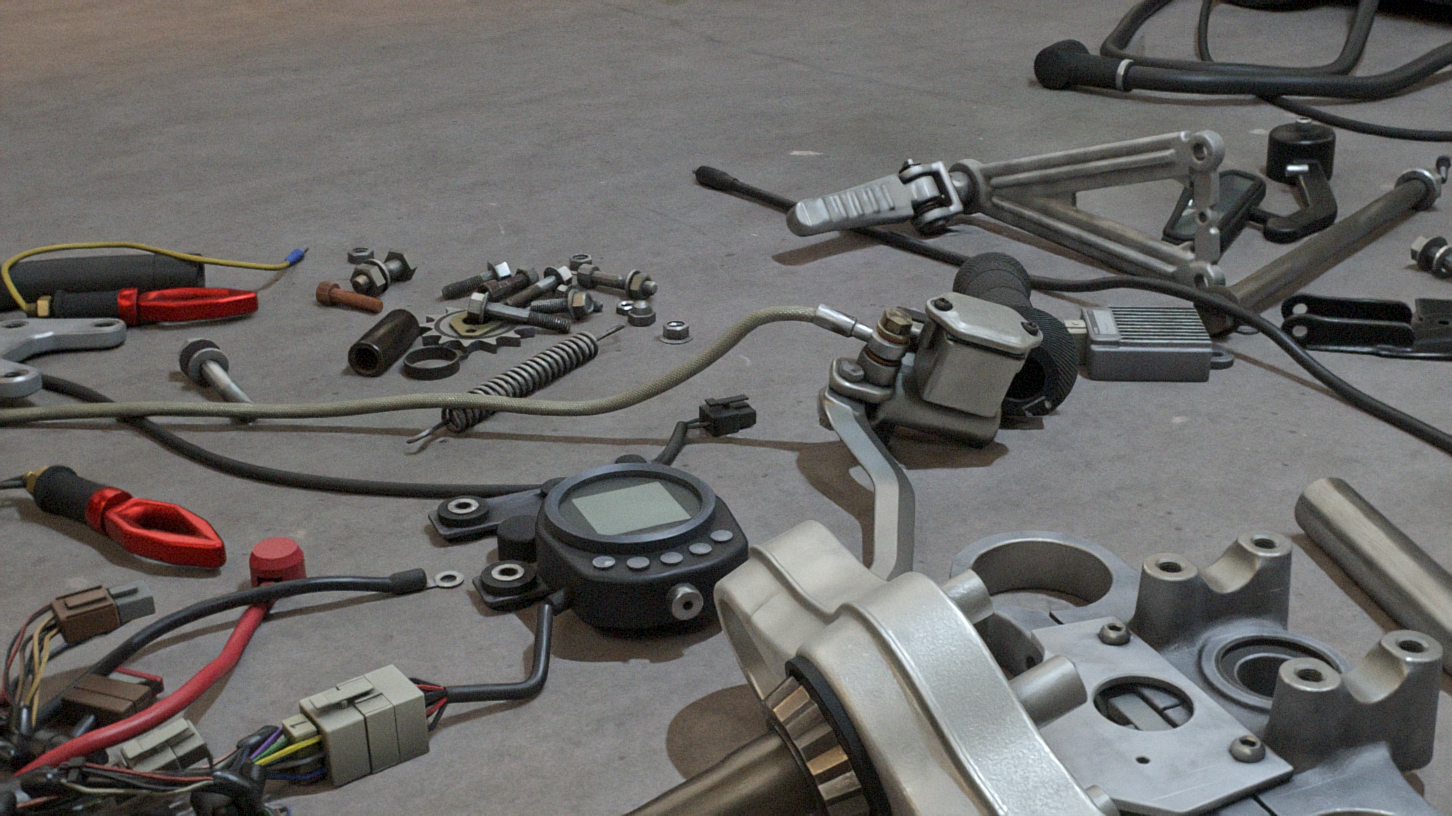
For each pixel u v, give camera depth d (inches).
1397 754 21.99
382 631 26.18
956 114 51.52
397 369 35.00
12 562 28.15
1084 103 52.47
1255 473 30.55
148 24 63.34
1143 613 23.84
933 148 48.42
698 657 25.46
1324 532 27.50
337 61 58.06
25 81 56.06
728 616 23.74
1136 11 61.08
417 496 30.04
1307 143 44.57
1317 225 41.64
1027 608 26.59
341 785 22.81
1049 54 53.50
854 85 54.63
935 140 49.12
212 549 27.44
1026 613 24.80
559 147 48.85
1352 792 21.04
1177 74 51.65
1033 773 17.81
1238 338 36.02
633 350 35.76
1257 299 36.62
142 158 48.28
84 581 27.59
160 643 25.94
